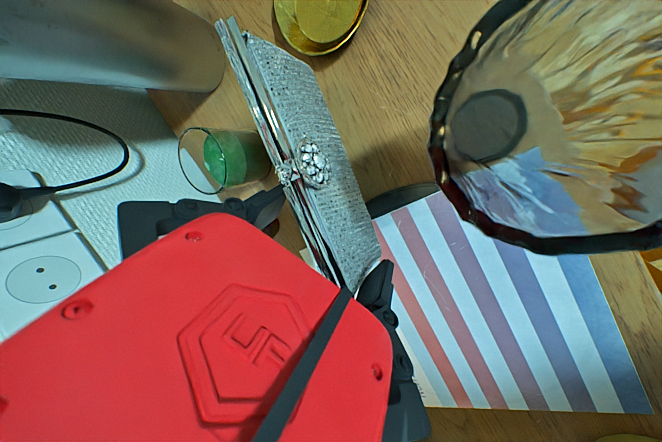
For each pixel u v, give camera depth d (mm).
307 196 145
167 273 72
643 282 222
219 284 76
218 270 80
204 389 56
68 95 343
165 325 62
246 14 289
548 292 251
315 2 252
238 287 80
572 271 236
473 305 288
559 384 278
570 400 279
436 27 221
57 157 303
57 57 189
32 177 270
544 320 262
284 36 257
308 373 67
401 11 228
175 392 53
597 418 281
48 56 185
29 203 259
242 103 333
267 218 158
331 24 253
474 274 276
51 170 293
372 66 253
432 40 226
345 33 249
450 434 382
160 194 382
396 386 109
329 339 79
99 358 52
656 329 230
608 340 243
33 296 233
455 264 281
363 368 82
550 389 284
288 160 144
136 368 53
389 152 275
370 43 247
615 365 248
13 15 158
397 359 115
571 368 267
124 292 63
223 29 135
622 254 222
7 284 225
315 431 62
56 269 253
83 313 57
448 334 315
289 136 150
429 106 244
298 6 260
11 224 243
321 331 79
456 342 314
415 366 356
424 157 262
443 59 227
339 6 245
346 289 102
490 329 290
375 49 247
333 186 167
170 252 77
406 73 243
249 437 54
